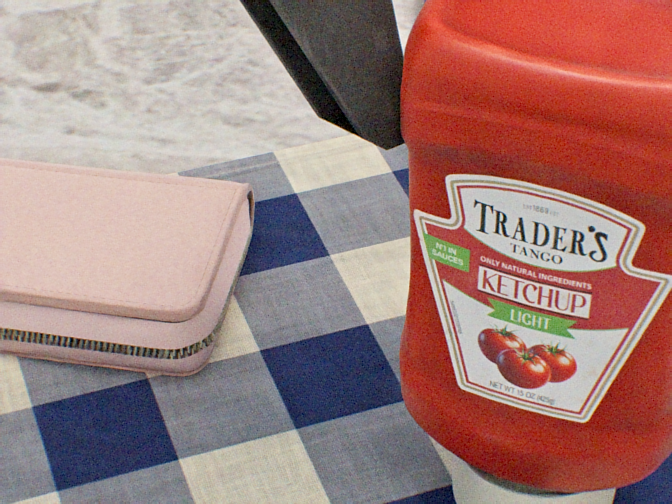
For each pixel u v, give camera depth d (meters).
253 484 0.488
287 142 0.621
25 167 0.560
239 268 0.543
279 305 0.549
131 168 0.609
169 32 0.681
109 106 0.640
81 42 0.675
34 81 0.654
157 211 0.538
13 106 0.641
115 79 0.654
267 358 0.529
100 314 0.510
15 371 0.526
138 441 0.502
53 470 0.493
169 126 0.630
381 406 0.512
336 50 0.391
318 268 0.563
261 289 0.555
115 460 0.496
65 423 0.508
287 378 0.522
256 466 0.493
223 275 0.528
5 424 0.508
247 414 0.510
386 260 0.566
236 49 0.670
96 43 0.675
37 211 0.539
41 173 0.555
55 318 0.513
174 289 0.509
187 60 0.664
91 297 0.508
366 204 0.590
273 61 0.663
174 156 0.615
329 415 0.510
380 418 0.508
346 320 0.543
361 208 0.588
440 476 0.490
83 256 0.521
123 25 0.685
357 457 0.496
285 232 0.578
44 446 0.500
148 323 0.508
